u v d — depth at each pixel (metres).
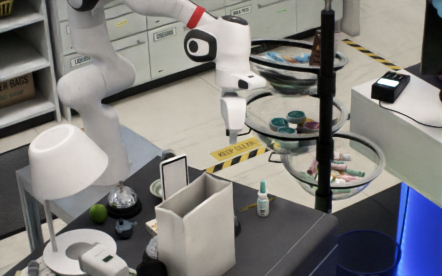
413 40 5.655
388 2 6.150
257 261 2.367
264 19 5.380
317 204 2.852
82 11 2.612
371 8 6.073
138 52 5.001
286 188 4.383
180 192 2.224
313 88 5.184
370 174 4.452
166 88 5.247
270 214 2.534
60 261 2.368
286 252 2.393
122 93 5.149
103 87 2.809
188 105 5.076
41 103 4.957
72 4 2.601
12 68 4.746
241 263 2.363
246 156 4.626
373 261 3.903
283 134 2.916
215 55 2.420
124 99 5.161
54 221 4.230
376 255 3.936
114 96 5.128
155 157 2.796
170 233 2.188
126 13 4.806
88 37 2.729
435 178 2.881
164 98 5.152
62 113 5.016
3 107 4.932
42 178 2.196
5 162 4.653
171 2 2.546
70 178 2.183
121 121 4.961
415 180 2.972
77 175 2.186
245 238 2.449
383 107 2.985
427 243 3.464
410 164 2.968
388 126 3.004
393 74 3.114
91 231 2.470
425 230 3.451
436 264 3.456
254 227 2.488
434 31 2.896
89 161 2.205
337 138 4.736
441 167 2.839
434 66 2.970
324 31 2.549
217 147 4.708
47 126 4.948
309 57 2.888
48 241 2.467
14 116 4.852
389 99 3.005
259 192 2.496
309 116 4.930
